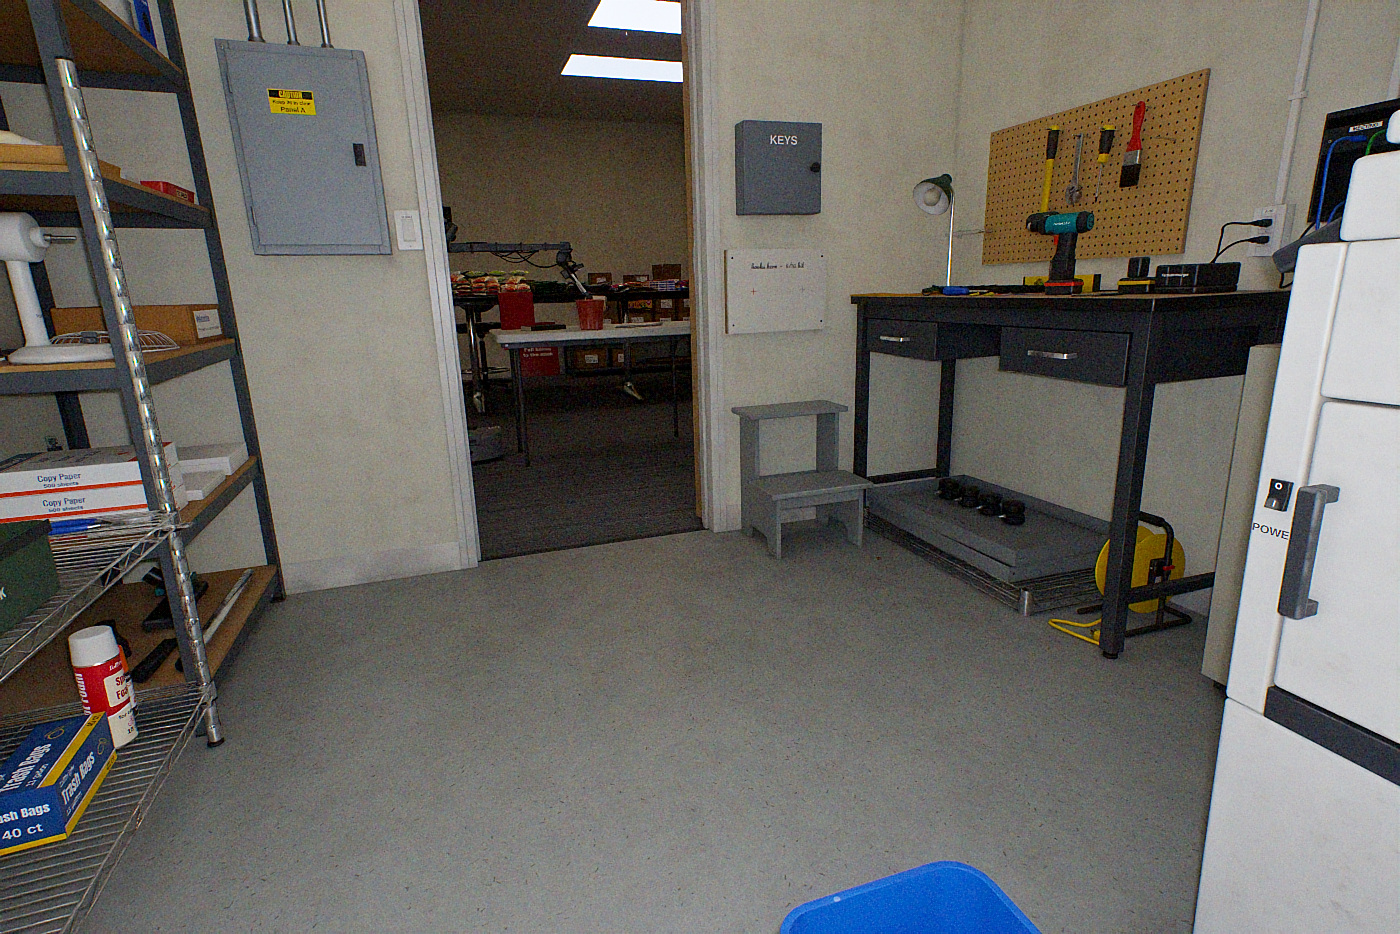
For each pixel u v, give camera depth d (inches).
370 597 94.05
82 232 81.45
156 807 57.05
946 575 95.52
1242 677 31.55
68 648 73.00
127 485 60.88
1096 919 44.74
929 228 115.38
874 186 110.75
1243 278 75.59
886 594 90.27
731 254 104.13
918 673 72.18
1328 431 27.53
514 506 131.25
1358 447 26.71
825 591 91.61
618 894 47.25
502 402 252.11
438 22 195.93
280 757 62.38
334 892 48.31
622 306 248.78
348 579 98.10
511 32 204.41
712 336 107.03
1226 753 32.62
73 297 82.41
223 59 79.02
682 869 49.05
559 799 56.01
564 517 124.11
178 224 82.76
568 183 313.94
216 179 84.19
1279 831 30.91
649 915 45.64
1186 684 69.37
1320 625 28.51
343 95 82.86
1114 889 46.84
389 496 97.66
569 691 70.74
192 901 48.19
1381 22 63.57
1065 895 46.43
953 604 87.07
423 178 90.41
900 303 99.23
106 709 53.69
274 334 89.29
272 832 53.85
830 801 54.94
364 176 85.18
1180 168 79.95
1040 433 103.14
